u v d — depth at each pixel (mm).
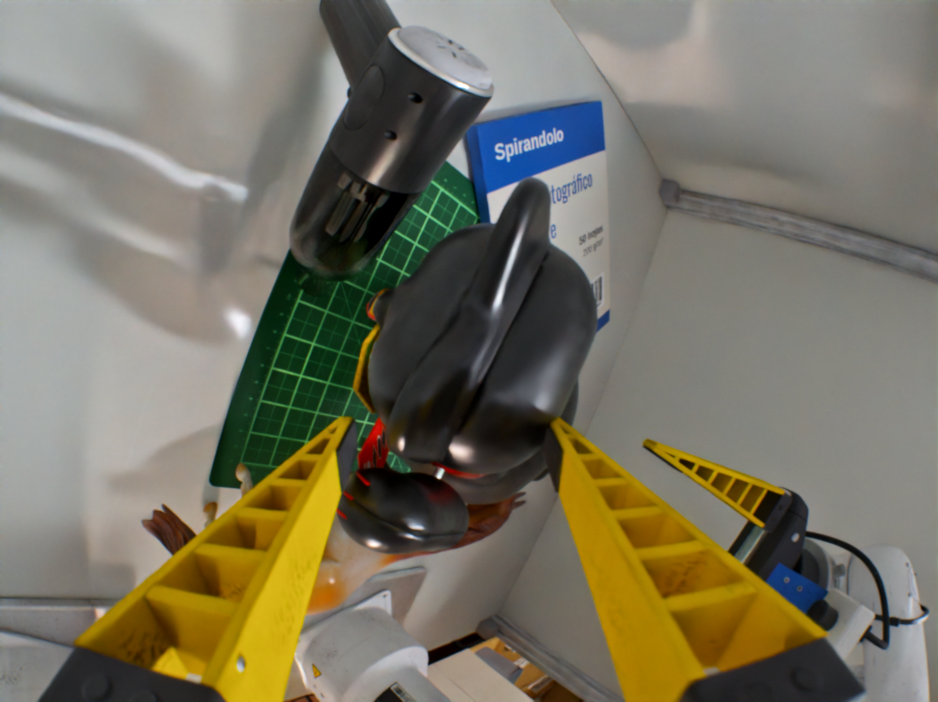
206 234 235
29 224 154
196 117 204
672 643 52
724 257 628
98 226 184
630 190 585
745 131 427
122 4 144
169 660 57
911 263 414
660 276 692
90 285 191
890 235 427
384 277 342
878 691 160
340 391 347
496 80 353
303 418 328
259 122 233
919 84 210
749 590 60
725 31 296
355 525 128
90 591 222
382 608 454
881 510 413
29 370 173
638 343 697
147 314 222
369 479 134
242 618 55
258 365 288
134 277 210
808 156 400
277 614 67
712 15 286
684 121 474
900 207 366
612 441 692
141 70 169
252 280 268
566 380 140
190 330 246
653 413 660
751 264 598
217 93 206
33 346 172
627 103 495
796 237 547
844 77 261
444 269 139
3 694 132
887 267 457
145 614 54
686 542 76
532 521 693
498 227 119
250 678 51
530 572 727
